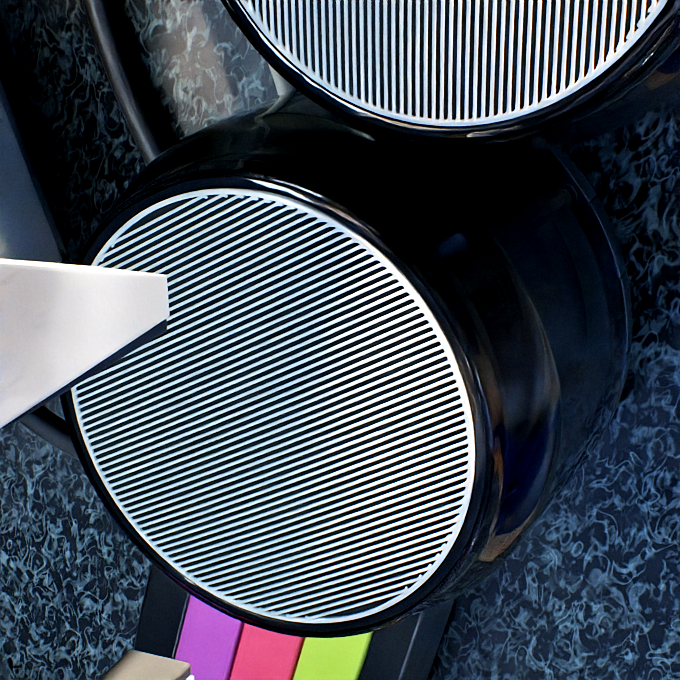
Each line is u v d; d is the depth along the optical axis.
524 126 0.180
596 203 0.232
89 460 0.231
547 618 0.281
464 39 0.178
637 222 0.245
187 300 0.210
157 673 0.186
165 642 0.291
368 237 0.194
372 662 0.269
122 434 0.225
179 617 0.287
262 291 0.203
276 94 0.269
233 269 0.204
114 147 0.289
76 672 0.347
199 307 0.209
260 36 0.192
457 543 0.204
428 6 0.179
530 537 0.276
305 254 0.199
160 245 0.209
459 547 0.204
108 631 0.337
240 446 0.214
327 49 0.188
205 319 0.209
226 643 0.284
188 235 0.207
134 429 0.223
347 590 0.216
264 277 0.203
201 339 0.211
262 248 0.201
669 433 0.256
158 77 0.279
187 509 0.224
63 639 0.345
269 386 0.208
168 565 0.231
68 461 0.324
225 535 0.222
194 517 0.224
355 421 0.204
